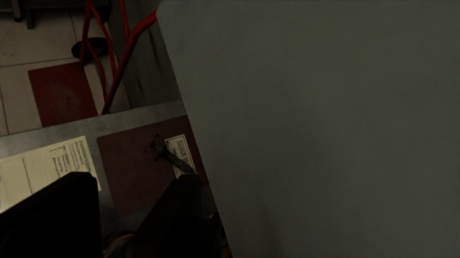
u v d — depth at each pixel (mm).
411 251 169
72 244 85
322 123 208
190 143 947
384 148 173
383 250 184
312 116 214
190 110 379
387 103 167
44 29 1788
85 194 92
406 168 164
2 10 1612
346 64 184
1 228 64
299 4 206
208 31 311
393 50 159
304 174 231
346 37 181
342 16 181
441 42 139
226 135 317
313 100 211
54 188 84
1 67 1632
